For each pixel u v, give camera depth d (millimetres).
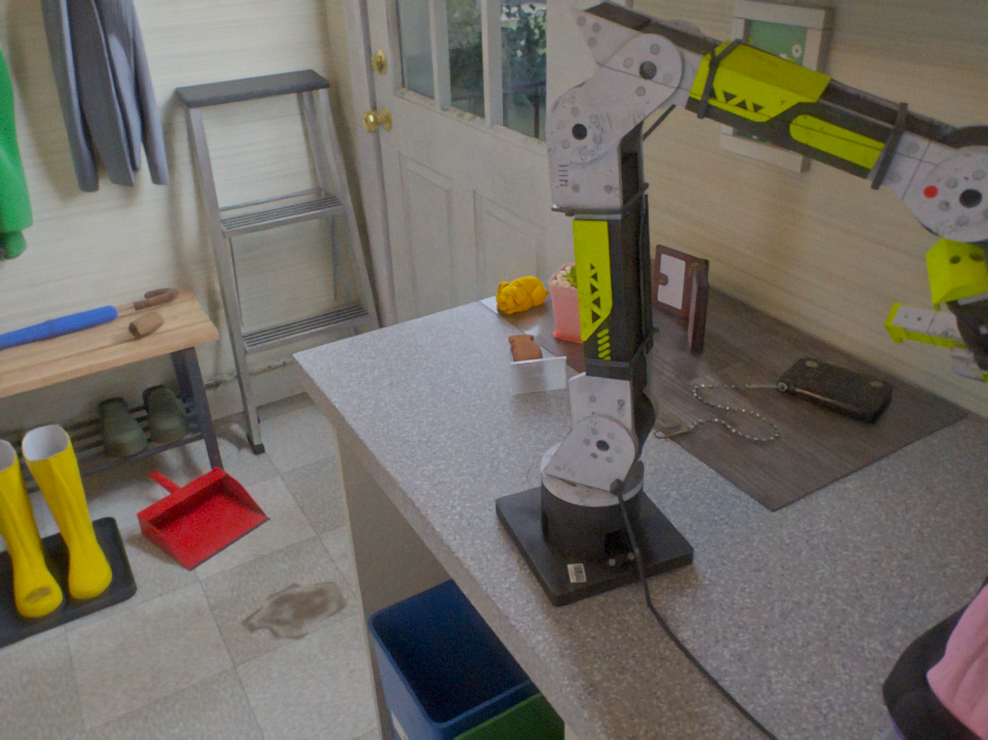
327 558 2102
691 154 1249
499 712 1276
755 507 835
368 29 2120
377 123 2149
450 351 1133
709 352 1103
